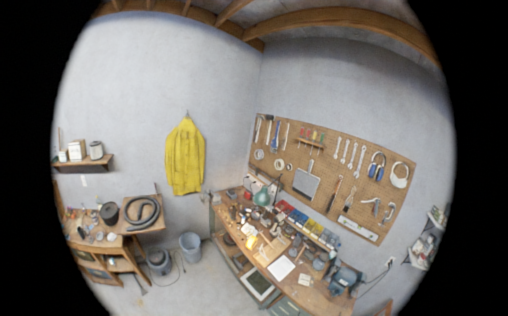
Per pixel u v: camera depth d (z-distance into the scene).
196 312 0.627
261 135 1.559
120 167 0.723
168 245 1.266
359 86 0.692
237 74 1.360
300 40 1.045
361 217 0.686
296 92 1.175
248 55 1.363
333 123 0.916
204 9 0.784
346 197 0.810
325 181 0.965
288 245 0.982
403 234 0.328
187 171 1.186
